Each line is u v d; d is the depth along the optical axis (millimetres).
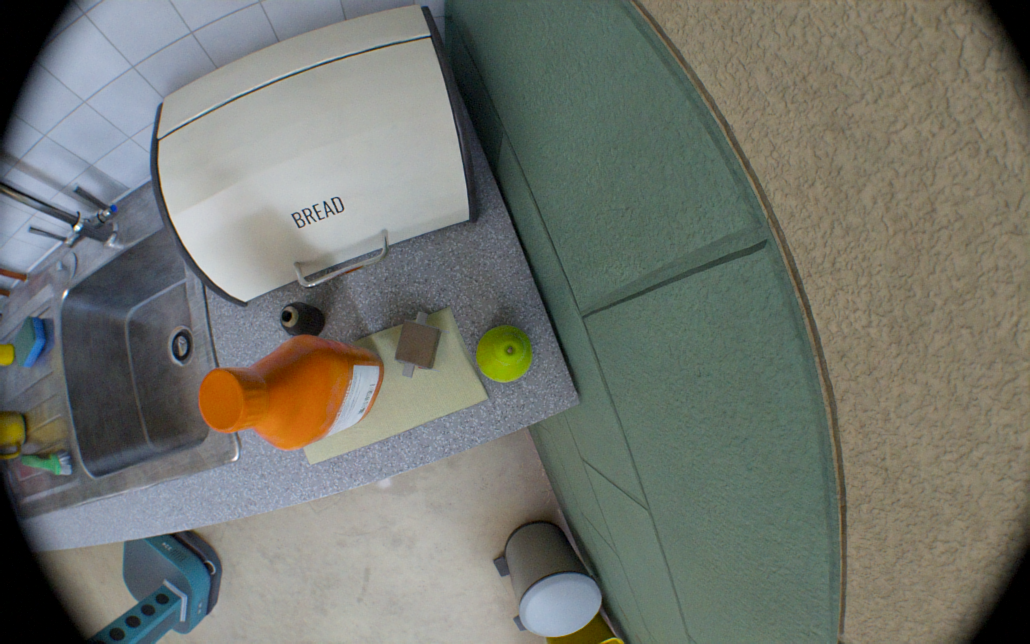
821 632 106
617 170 202
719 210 137
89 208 288
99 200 251
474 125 498
